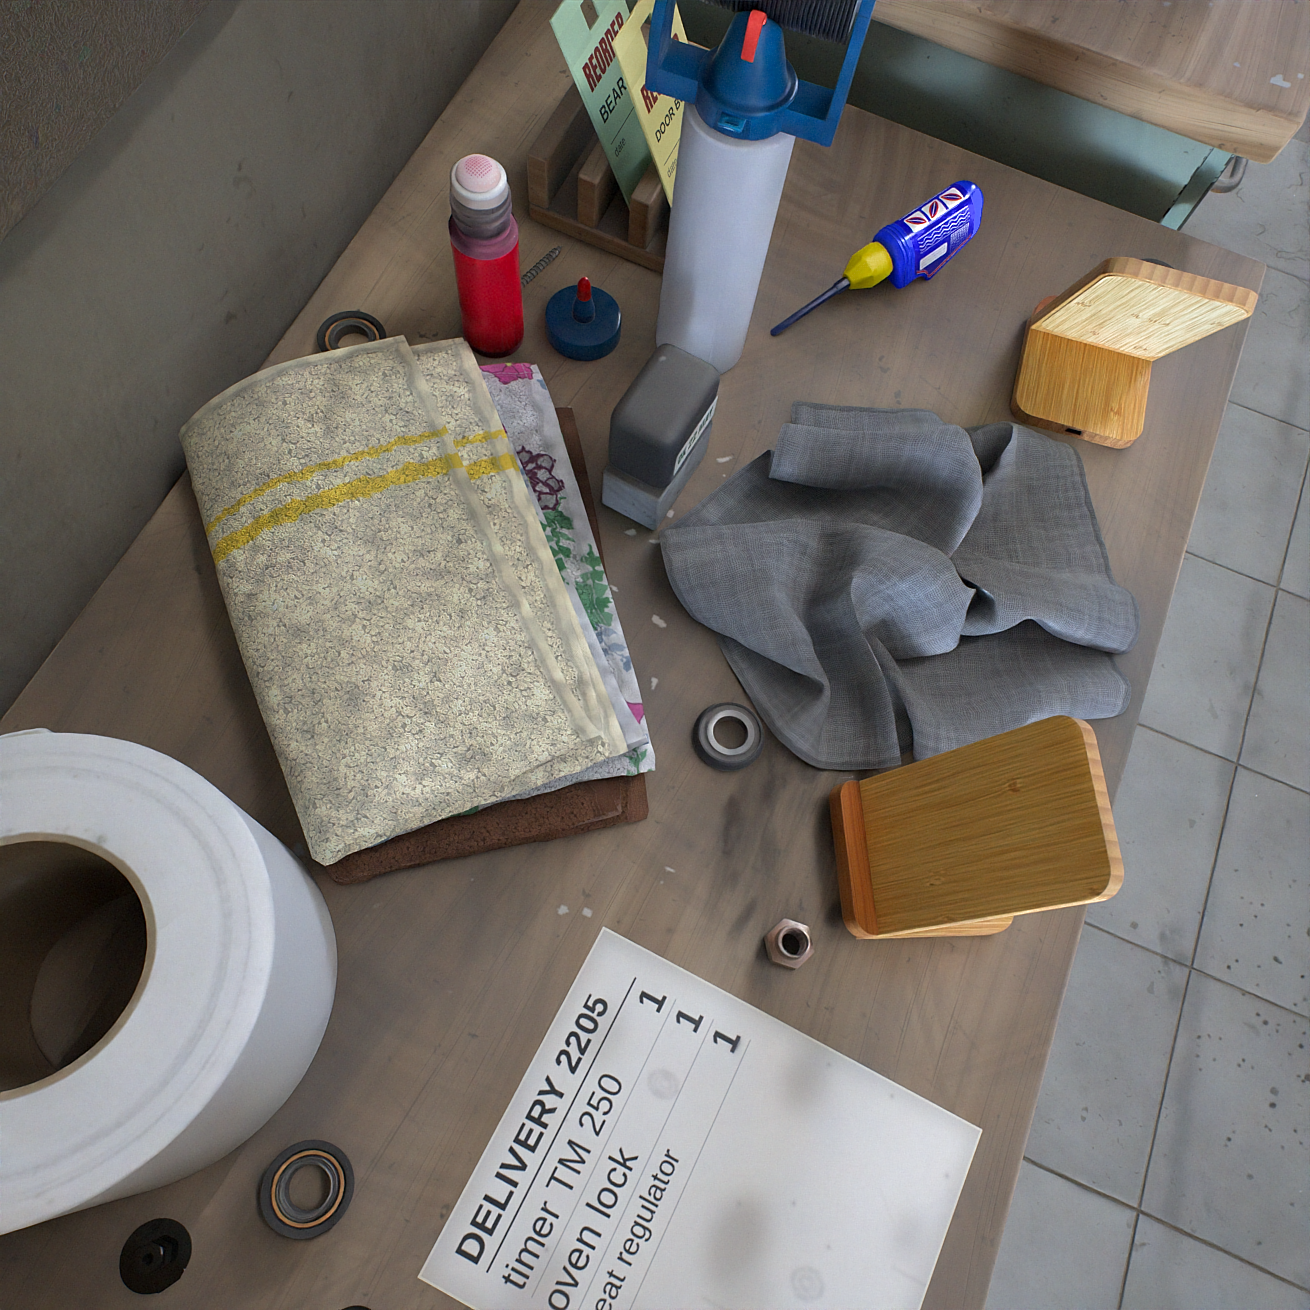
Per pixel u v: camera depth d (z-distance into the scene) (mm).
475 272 496
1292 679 1521
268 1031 351
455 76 637
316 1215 402
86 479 470
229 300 515
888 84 670
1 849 346
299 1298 398
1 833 344
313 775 423
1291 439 1674
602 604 484
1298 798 1456
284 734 433
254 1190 408
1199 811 1435
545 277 577
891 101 679
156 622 485
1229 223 1825
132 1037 326
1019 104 649
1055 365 580
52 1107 318
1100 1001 1330
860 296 594
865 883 459
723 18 675
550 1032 438
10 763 353
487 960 446
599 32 523
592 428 546
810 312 587
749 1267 415
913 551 486
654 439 459
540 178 559
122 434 480
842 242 607
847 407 565
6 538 439
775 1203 424
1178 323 514
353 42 526
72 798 350
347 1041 430
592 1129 426
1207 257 630
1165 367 597
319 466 470
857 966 461
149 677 476
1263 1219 1259
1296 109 591
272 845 387
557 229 587
